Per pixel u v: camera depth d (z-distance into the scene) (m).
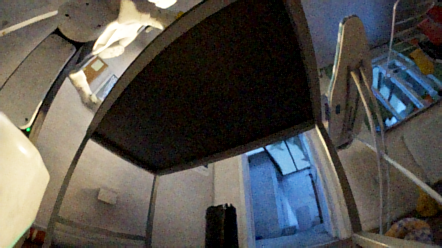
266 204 3.165
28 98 0.115
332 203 1.103
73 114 0.731
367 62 0.457
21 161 0.058
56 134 0.576
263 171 3.735
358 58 0.453
